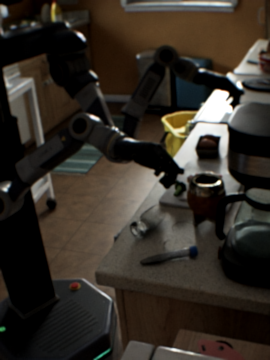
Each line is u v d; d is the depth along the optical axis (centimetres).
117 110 451.7
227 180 122.8
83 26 421.6
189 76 125.8
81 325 179.3
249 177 75.7
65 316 183.8
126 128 129.3
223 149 141.3
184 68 117.3
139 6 400.5
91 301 190.1
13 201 114.4
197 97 411.3
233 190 118.3
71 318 182.7
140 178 327.7
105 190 316.8
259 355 82.9
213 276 92.9
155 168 103.9
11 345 172.9
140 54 403.9
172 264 96.8
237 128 73.6
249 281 89.0
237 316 92.6
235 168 76.5
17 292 176.4
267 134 71.1
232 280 91.6
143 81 125.4
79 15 423.0
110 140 100.9
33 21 396.6
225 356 75.5
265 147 71.6
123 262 98.4
